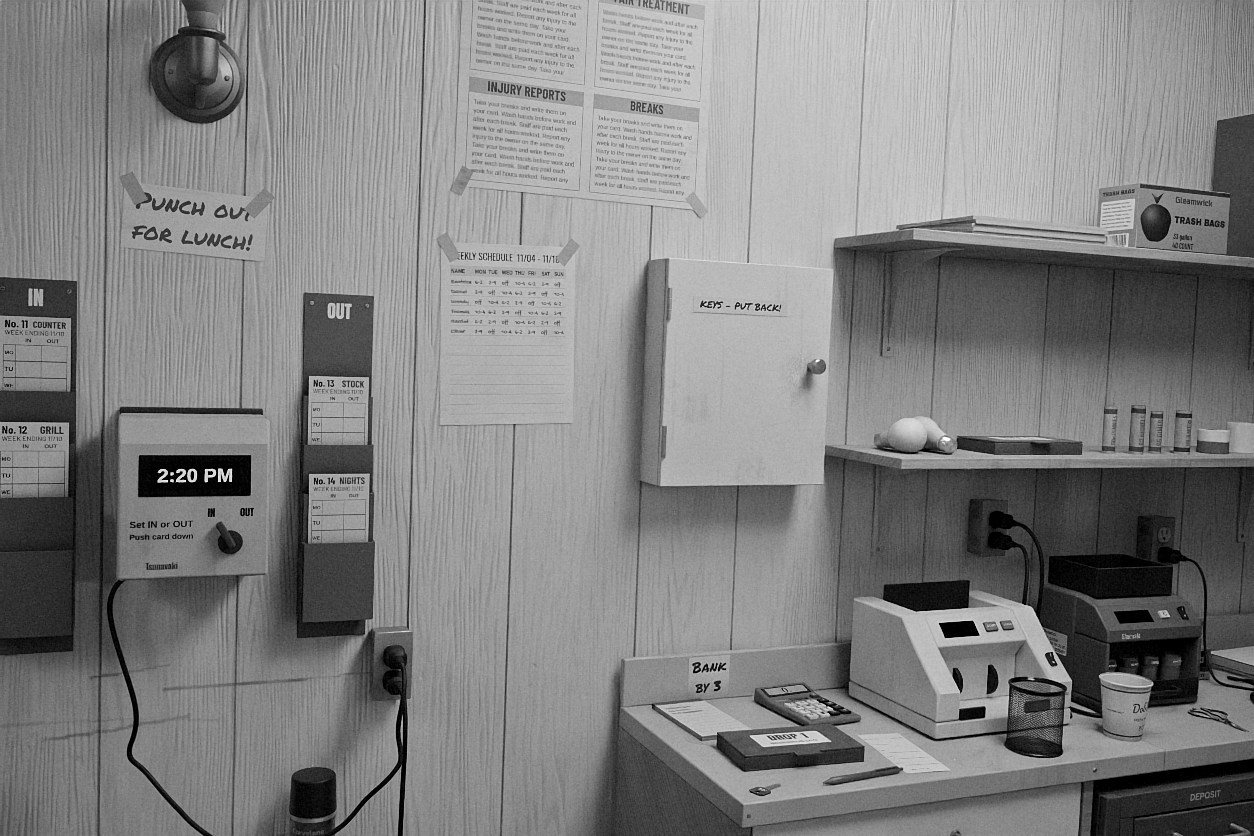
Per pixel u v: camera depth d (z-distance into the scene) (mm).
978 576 2234
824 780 1649
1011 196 2202
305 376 1737
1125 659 2092
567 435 1902
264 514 1610
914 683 1877
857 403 2106
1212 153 2383
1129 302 2328
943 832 1697
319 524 1719
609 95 1888
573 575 1922
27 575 1568
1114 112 2281
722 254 1984
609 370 1921
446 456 1829
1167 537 2347
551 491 1898
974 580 2231
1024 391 2245
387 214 1769
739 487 2027
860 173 2075
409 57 1765
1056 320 2262
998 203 2192
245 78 1681
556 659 1921
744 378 1920
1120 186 2134
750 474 1936
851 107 2059
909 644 1890
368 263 1764
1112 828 1795
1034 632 1981
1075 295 2275
